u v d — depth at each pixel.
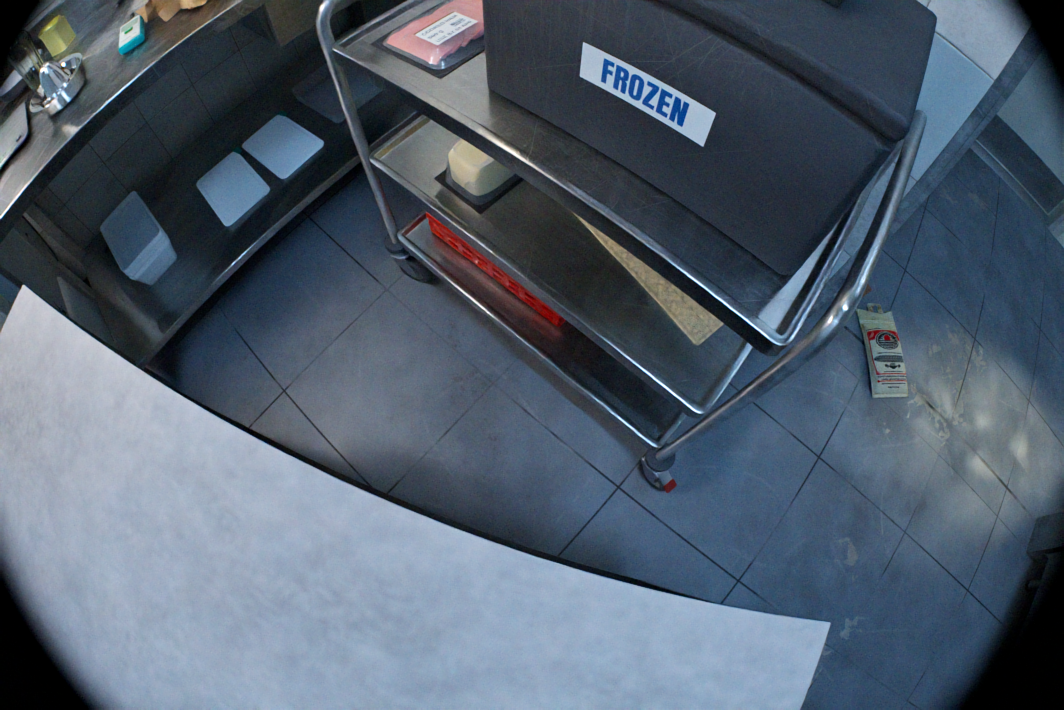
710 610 0.335
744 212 0.524
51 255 1.129
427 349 1.371
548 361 1.115
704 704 0.301
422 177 0.969
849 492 1.200
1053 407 1.264
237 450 0.381
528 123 0.644
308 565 0.346
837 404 1.306
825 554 1.133
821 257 0.566
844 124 0.355
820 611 1.067
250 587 0.334
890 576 1.087
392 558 0.352
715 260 0.562
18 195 0.547
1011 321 1.421
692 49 0.410
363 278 1.457
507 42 0.568
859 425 1.278
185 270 1.221
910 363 1.355
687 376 0.810
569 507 1.207
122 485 0.360
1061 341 1.384
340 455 1.250
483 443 1.271
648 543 1.168
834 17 0.365
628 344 0.832
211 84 1.390
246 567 0.341
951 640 0.967
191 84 1.322
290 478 0.374
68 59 0.636
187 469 0.371
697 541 1.167
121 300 1.183
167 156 1.422
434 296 1.434
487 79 0.657
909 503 1.173
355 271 1.466
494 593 0.343
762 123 0.420
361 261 1.480
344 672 0.311
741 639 0.323
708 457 1.254
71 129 0.601
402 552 0.354
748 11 0.352
